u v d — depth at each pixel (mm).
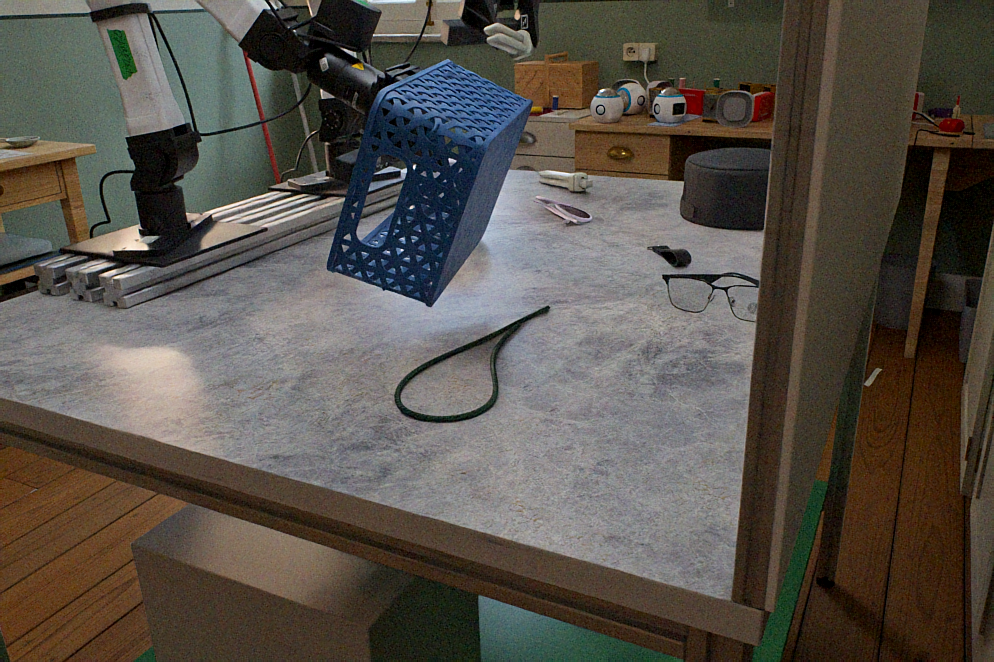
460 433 728
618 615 586
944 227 3190
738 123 2873
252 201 1427
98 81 3277
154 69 1098
